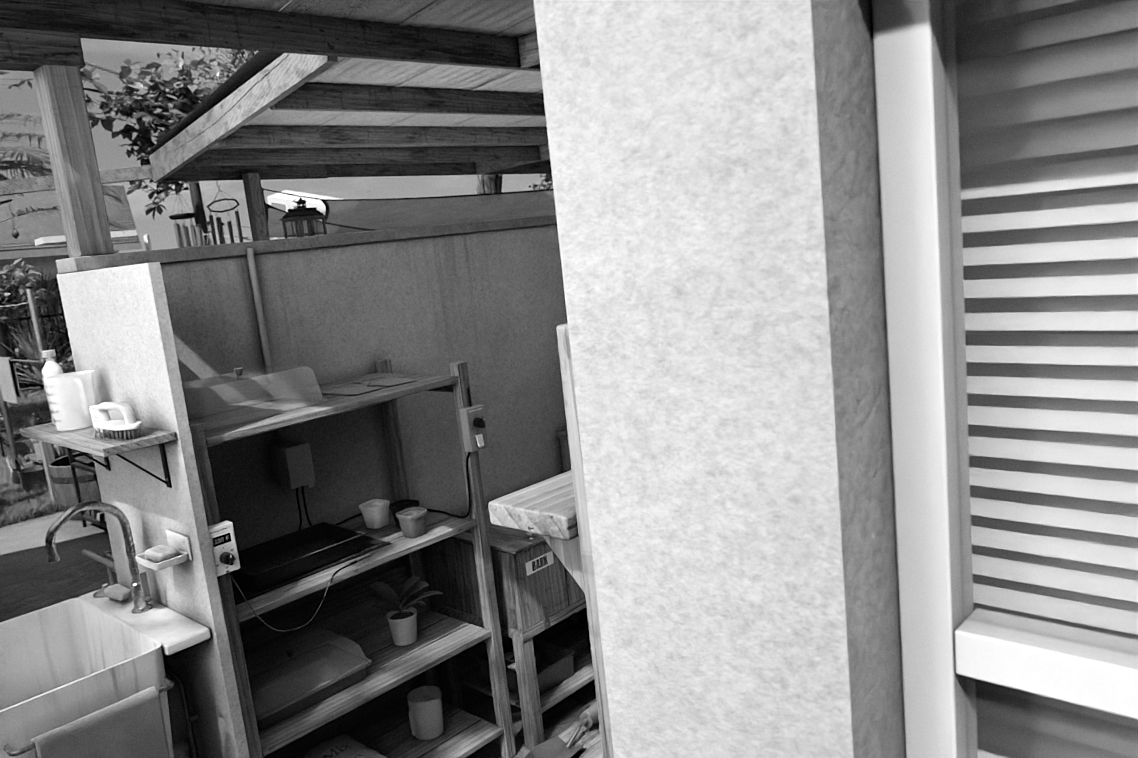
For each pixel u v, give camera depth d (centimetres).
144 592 234.4
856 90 51.5
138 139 930.3
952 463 55.2
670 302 57.4
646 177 56.7
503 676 300.6
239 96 405.0
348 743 287.5
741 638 58.8
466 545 311.5
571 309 63.3
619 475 63.3
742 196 52.4
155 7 258.4
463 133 569.8
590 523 66.2
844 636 53.5
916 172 52.3
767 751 59.1
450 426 338.9
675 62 53.6
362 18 307.0
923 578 56.9
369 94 412.2
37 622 247.1
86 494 660.1
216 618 222.7
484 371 350.2
